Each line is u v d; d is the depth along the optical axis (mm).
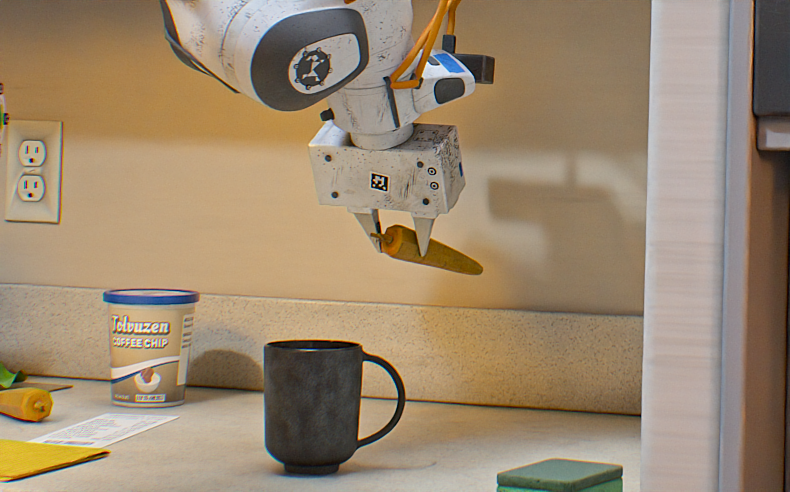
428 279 2191
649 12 2135
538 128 2164
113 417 1985
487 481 1680
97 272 2303
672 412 1264
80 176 2314
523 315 2134
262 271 2246
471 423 2012
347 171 1874
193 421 1976
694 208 1265
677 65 1272
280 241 2241
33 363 2293
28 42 2340
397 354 2172
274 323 2213
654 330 1270
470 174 2183
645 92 2133
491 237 2173
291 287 2235
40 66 2334
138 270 2288
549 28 2165
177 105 2284
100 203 2305
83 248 2309
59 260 2317
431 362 2161
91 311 2276
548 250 2155
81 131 2316
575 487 1503
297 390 1676
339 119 1831
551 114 2161
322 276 2226
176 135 2282
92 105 2314
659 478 1264
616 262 2134
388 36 1790
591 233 2143
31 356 2294
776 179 1326
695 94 1268
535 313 2131
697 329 1261
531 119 2167
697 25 1270
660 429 1265
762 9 1252
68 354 2281
